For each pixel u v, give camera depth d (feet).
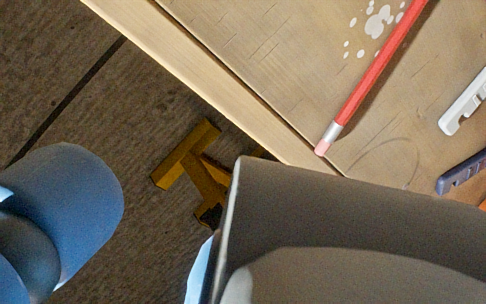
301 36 0.902
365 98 1.085
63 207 0.308
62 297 5.525
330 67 0.981
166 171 4.956
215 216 4.146
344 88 1.035
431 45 1.085
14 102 3.923
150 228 5.521
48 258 0.290
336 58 0.974
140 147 4.806
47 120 4.164
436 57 1.118
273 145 1.037
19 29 3.596
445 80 1.186
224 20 0.809
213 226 4.117
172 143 4.960
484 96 1.266
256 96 0.941
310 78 0.974
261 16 0.837
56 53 3.857
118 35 4.022
